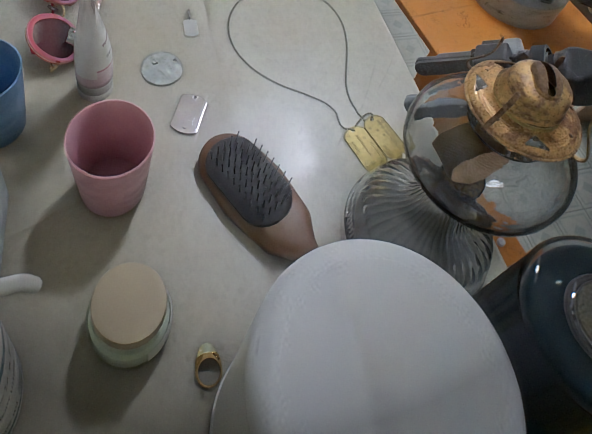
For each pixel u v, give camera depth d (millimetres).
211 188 525
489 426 265
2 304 447
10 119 510
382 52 686
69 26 628
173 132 571
